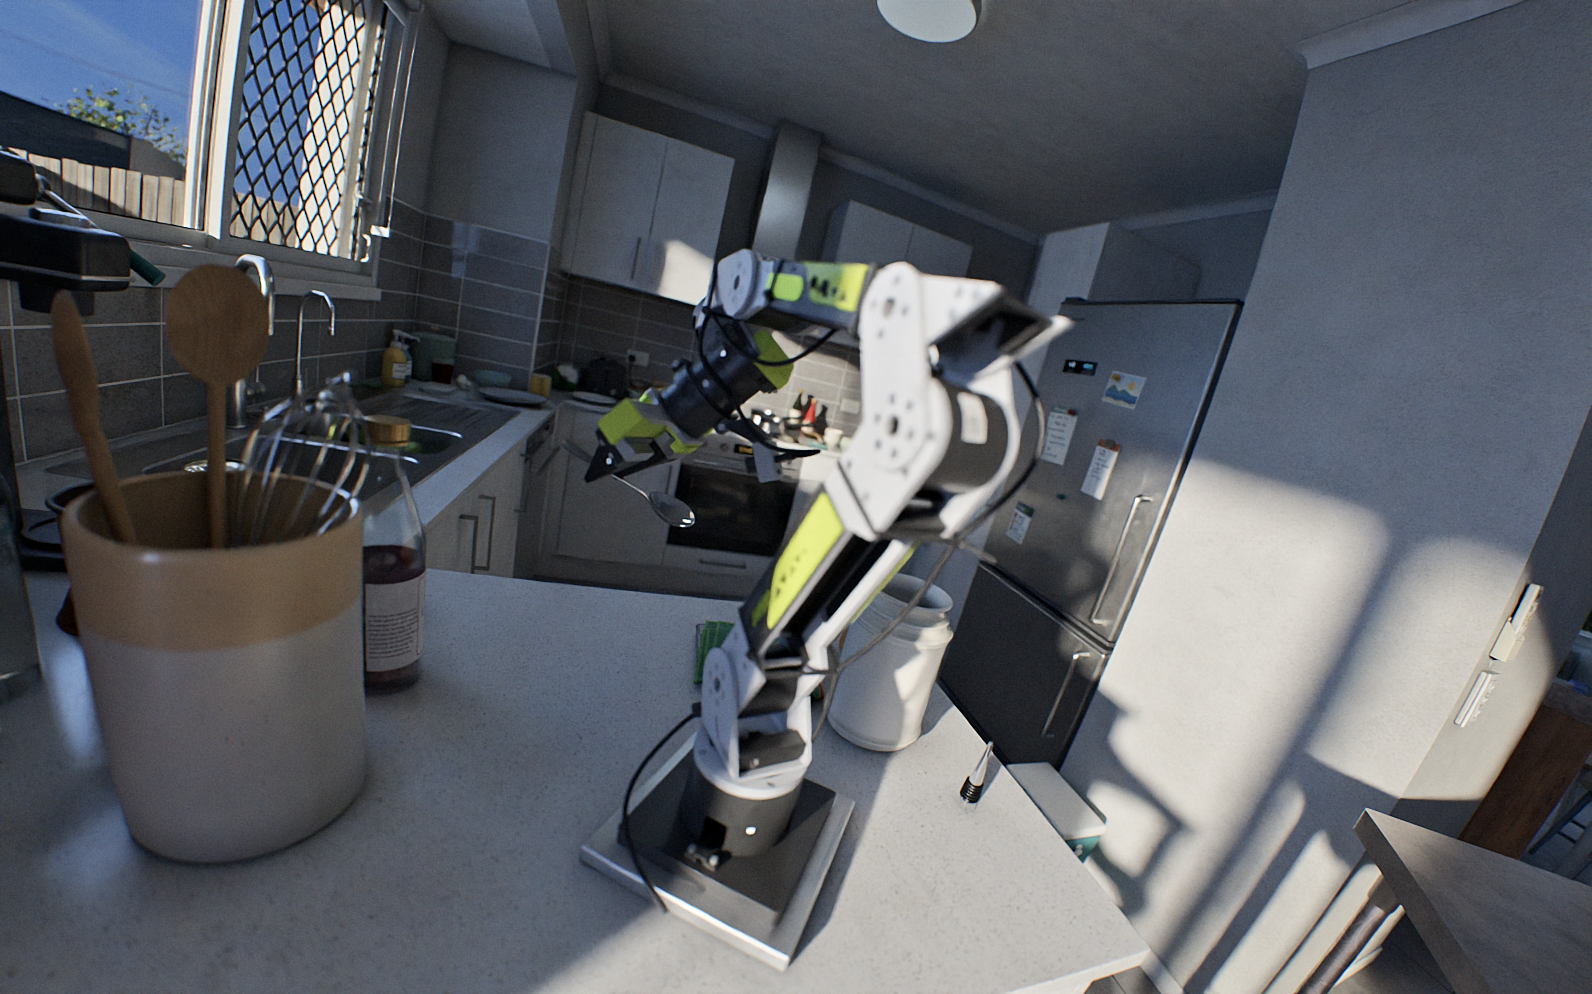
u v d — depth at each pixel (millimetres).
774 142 2729
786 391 3264
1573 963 465
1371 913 677
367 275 1699
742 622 393
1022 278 3489
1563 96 746
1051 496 2004
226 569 267
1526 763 1399
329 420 1328
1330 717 1048
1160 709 1438
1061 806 1509
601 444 463
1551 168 764
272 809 317
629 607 800
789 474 2800
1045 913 448
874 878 451
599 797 463
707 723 432
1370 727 972
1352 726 1004
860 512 294
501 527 1587
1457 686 845
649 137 2402
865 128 2535
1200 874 1235
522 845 398
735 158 2810
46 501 407
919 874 465
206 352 333
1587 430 729
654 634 747
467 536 1227
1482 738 1006
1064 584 1878
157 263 861
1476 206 883
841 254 2812
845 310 313
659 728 570
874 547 374
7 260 417
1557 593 912
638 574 2780
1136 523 1638
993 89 1916
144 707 262
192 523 347
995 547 2265
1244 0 1145
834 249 2860
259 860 318
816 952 375
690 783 421
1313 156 1213
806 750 426
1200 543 1411
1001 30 1571
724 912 374
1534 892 574
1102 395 1839
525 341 2248
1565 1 744
